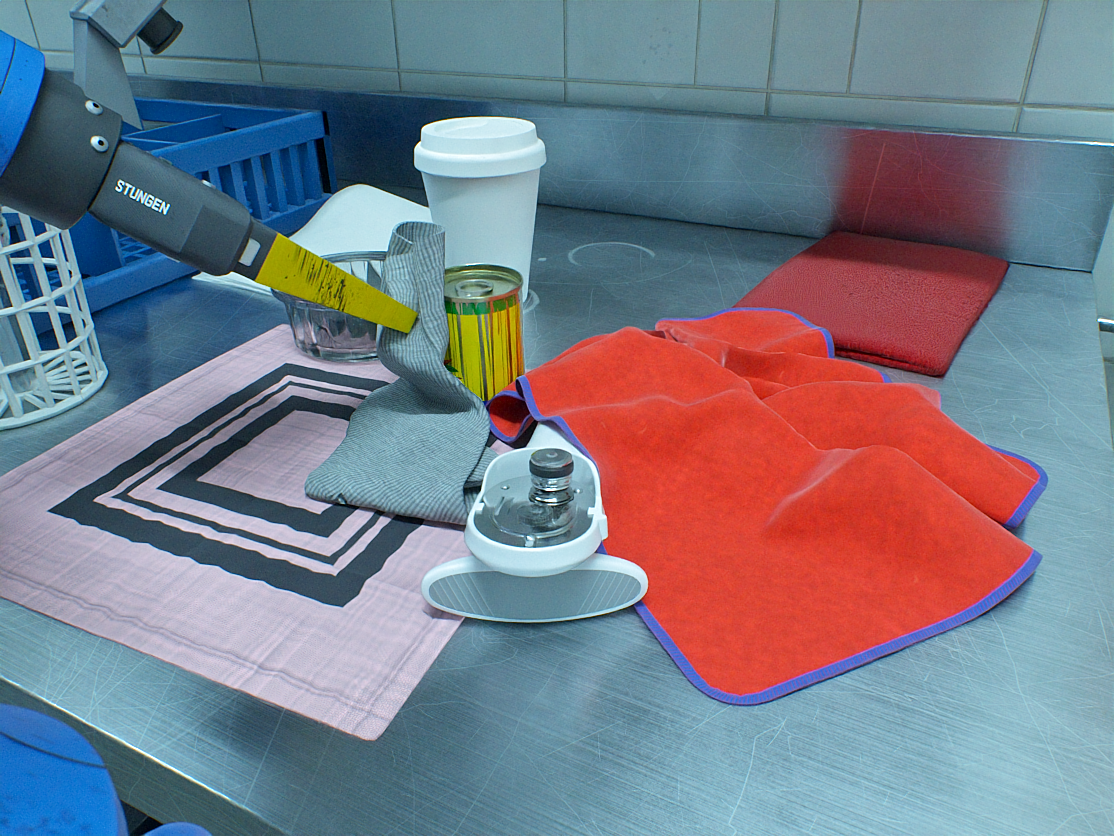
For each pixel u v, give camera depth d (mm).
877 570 352
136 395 510
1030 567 340
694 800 264
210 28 990
